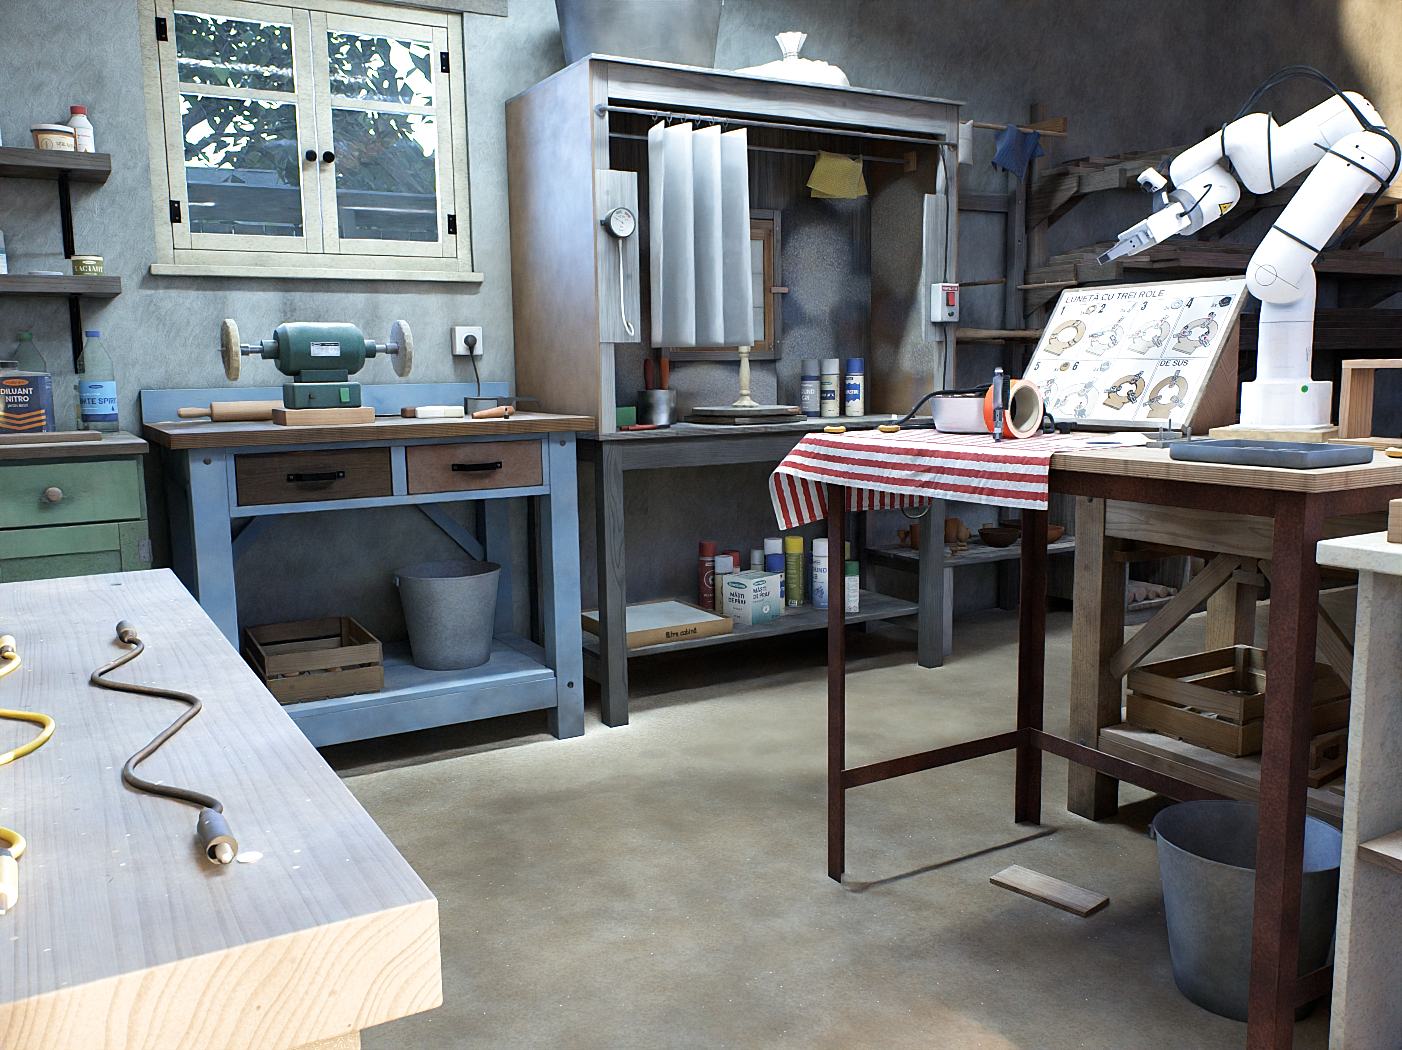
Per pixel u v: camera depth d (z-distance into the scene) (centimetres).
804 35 372.3
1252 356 516.6
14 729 60.0
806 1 414.0
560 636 325.1
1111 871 239.4
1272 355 191.8
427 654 327.2
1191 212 195.0
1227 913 181.1
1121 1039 180.5
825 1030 184.1
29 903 40.3
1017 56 465.7
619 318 323.3
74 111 300.9
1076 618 264.5
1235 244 509.6
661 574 410.6
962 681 382.2
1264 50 540.0
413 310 356.6
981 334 428.4
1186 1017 186.2
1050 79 475.9
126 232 315.4
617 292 322.1
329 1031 38.8
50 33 301.6
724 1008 190.8
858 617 389.1
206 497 275.0
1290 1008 154.2
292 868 42.8
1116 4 489.7
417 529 364.9
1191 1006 189.3
